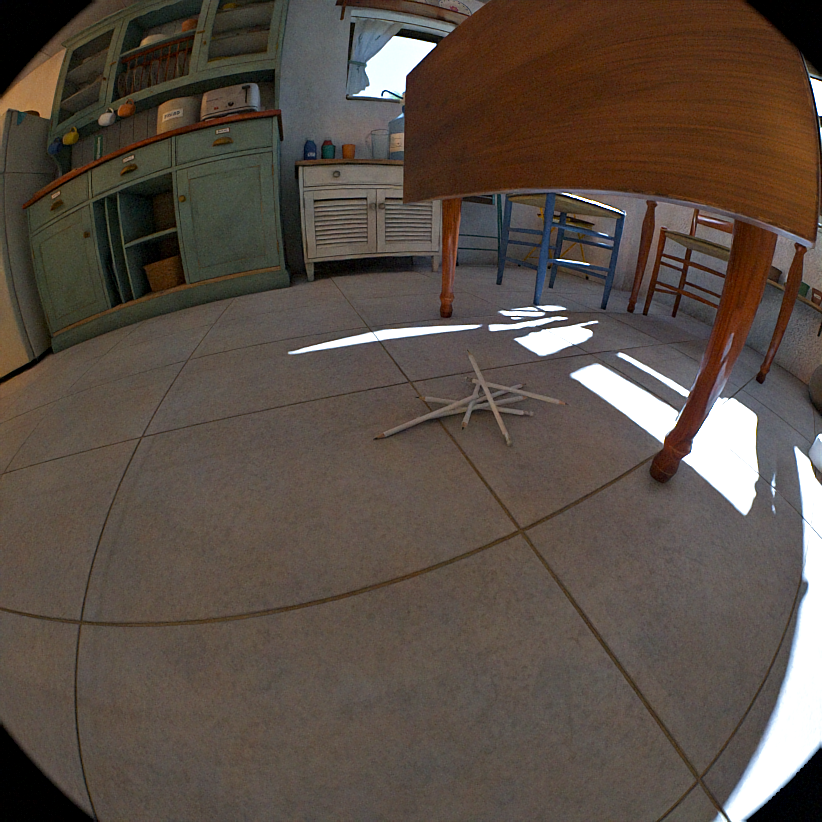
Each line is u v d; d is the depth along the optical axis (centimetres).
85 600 14.9
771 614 13.2
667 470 31.4
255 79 84.6
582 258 208.4
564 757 10.4
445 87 37.9
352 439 40.2
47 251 58.4
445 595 23.0
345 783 9.5
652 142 15.0
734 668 11.0
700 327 124.9
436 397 49.7
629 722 11.3
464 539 27.9
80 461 30.7
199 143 76.3
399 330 76.6
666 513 28.6
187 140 72.5
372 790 9.2
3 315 46.6
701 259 130.9
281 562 24.6
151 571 20.6
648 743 9.1
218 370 57.5
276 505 30.2
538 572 24.5
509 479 34.7
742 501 27.8
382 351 65.0
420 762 11.4
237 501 30.0
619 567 23.9
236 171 92.5
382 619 21.1
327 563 25.1
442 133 44.7
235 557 24.3
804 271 63.0
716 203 12.7
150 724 8.5
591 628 19.4
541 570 24.7
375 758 11.5
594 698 14.0
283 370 57.1
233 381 53.3
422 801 8.6
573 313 103.7
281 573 23.7
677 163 14.0
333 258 139.3
